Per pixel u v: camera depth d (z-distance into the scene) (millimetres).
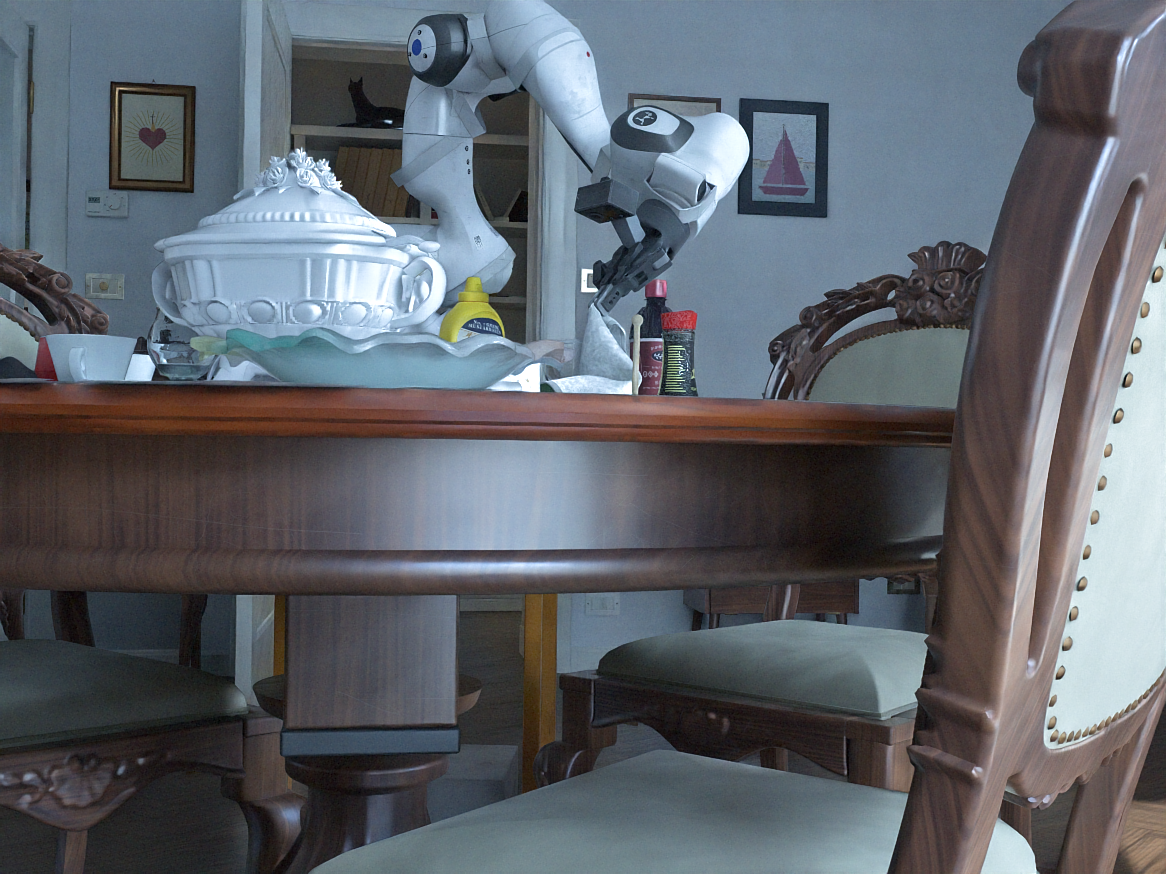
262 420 686
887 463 909
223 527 744
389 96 6666
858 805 956
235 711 1560
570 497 777
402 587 749
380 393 692
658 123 1824
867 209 4837
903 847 673
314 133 6274
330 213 1182
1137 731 973
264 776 1548
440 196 2164
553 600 2382
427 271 2179
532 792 1037
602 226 4692
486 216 6473
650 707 1759
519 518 768
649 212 1756
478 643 5317
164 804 2891
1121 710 829
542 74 1949
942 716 649
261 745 1545
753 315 4773
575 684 1850
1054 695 690
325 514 747
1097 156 573
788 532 847
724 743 1681
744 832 889
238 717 1546
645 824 910
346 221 1183
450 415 694
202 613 3832
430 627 1070
